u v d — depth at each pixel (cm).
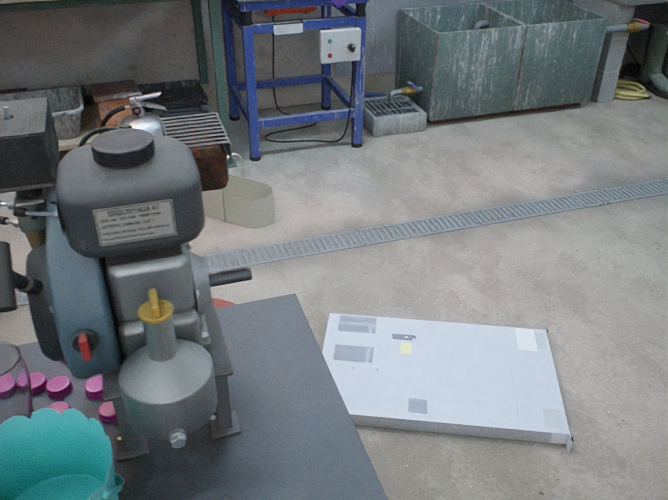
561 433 177.1
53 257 83.1
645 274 245.0
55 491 93.6
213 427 103.2
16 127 86.9
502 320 222.6
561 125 359.7
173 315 91.1
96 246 80.1
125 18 329.8
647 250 258.3
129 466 97.5
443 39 330.1
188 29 341.7
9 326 218.5
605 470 172.4
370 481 95.6
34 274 84.5
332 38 297.8
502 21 359.0
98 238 79.6
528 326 220.1
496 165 319.0
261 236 265.1
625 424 185.3
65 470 95.5
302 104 382.8
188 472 96.7
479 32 334.1
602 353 209.4
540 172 313.1
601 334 216.9
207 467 97.4
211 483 95.1
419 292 235.1
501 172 312.9
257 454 99.4
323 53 300.2
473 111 357.9
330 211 281.8
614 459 175.3
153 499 92.9
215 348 100.3
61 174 81.1
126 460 98.4
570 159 324.9
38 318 83.7
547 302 230.8
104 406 105.1
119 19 329.2
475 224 272.9
